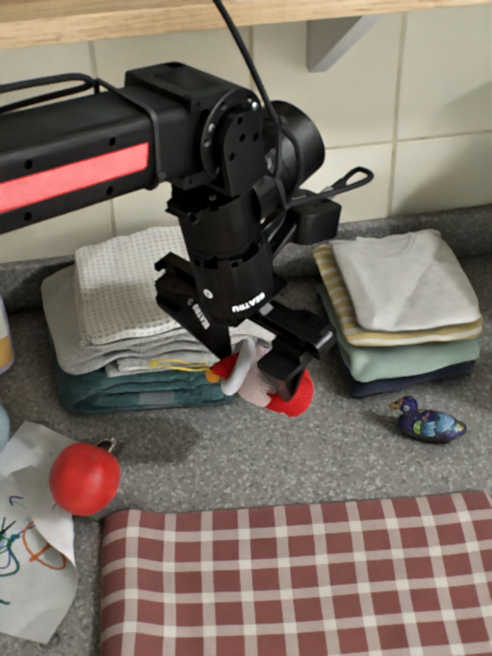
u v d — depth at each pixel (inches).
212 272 29.31
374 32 40.38
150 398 40.14
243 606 33.29
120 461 38.45
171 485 37.51
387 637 32.32
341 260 42.14
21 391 41.39
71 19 28.70
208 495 37.13
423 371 40.05
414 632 32.43
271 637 32.40
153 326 37.67
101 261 40.57
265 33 39.61
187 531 35.64
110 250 41.14
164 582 33.94
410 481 37.44
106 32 29.12
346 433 39.31
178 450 38.81
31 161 21.70
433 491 37.06
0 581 34.44
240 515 36.16
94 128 22.90
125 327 37.35
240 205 27.93
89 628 33.03
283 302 45.34
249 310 30.38
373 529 35.53
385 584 33.82
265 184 28.36
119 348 38.63
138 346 38.90
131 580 33.57
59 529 35.51
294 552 34.86
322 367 42.12
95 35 29.11
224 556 34.79
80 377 39.81
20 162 21.43
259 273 29.81
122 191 24.23
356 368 39.67
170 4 29.13
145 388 39.99
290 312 30.84
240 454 38.60
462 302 39.83
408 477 37.58
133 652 31.52
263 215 28.89
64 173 22.59
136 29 29.21
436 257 42.49
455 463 38.05
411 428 38.57
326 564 34.47
